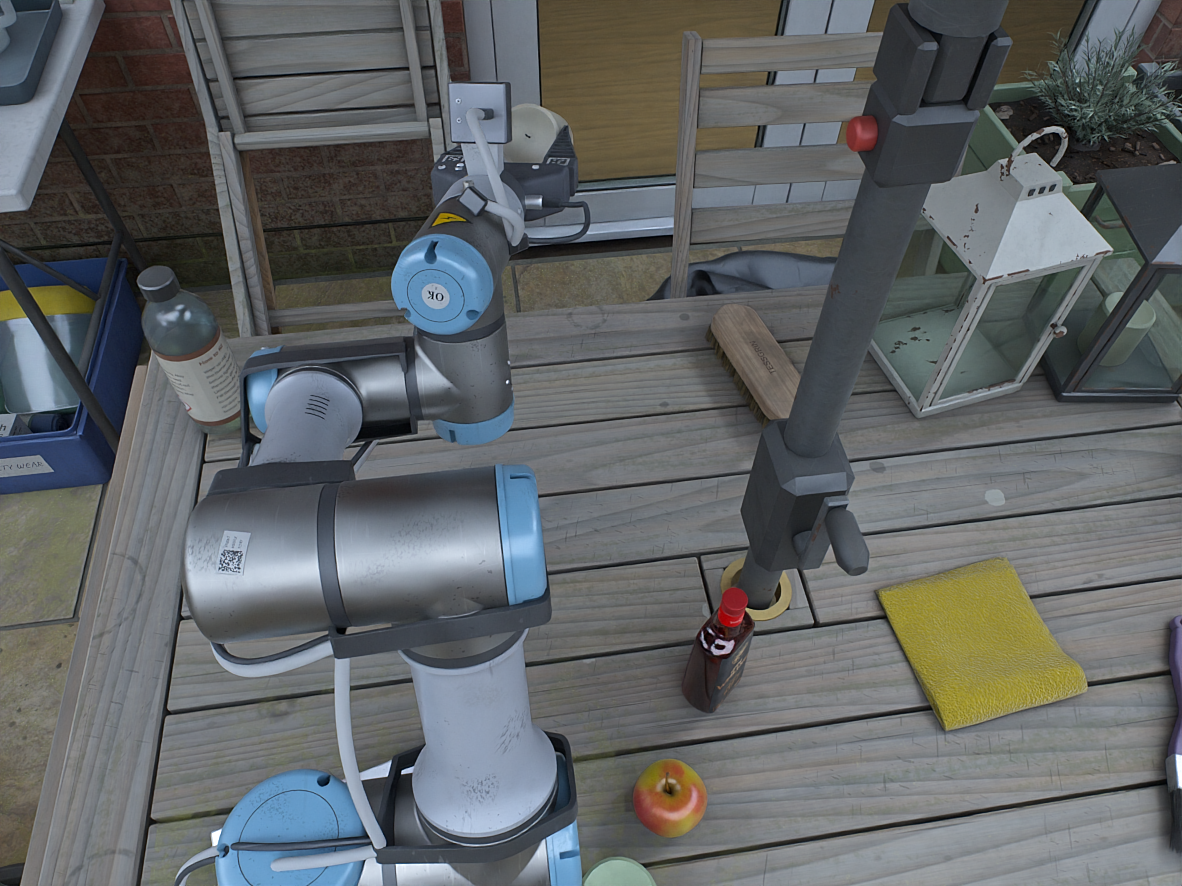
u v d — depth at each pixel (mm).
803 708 815
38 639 1619
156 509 929
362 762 776
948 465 989
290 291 2187
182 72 1766
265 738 787
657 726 802
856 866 735
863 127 460
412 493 433
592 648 847
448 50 1813
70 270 1976
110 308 1888
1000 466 990
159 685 814
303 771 555
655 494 956
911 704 820
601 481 964
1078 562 917
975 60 421
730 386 1053
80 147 1743
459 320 566
